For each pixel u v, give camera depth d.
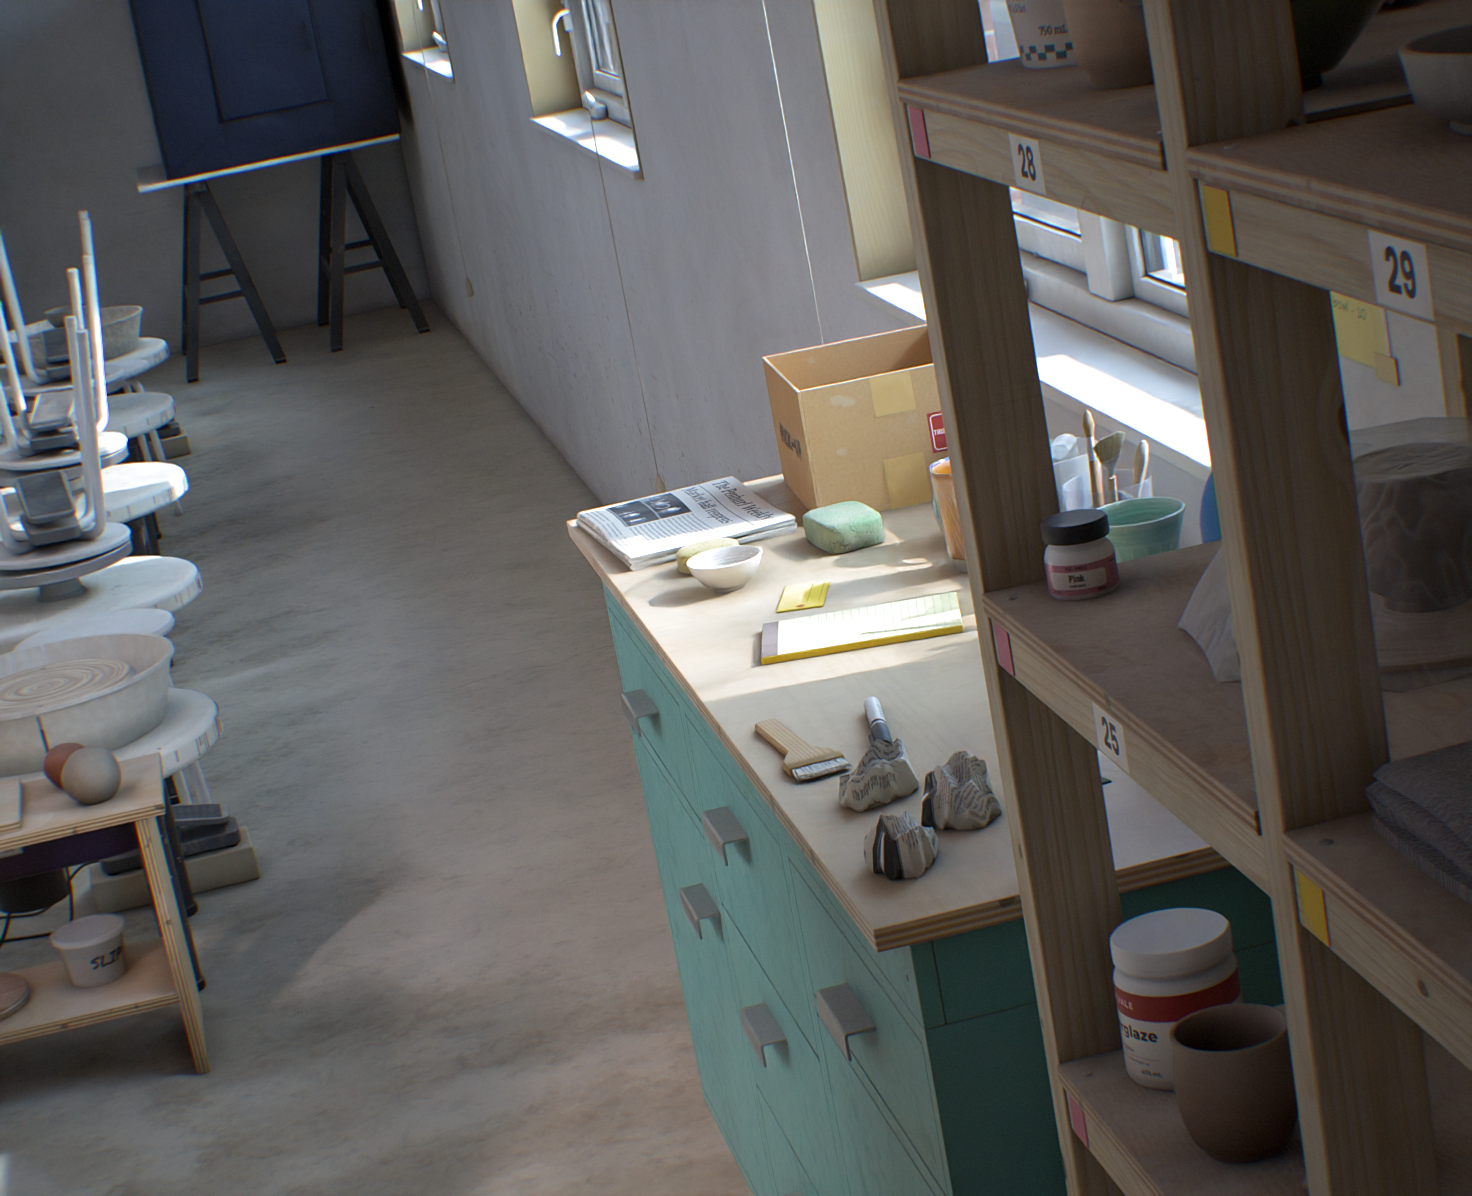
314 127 11.117
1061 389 3.430
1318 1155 1.661
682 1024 4.593
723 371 5.733
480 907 5.246
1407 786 1.531
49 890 5.166
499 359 10.010
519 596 7.290
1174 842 2.407
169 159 11.039
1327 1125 1.645
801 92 4.498
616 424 7.441
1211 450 1.577
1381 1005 1.635
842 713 2.887
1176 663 1.911
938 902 2.374
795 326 4.947
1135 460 3.001
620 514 3.766
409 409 9.931
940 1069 2.392
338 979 5.028
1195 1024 2.065
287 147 11.113
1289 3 1.571
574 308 7.747
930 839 2.458
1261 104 1.508
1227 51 1.498
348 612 7.436
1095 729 1.938
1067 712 1.998
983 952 2.376
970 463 2.123
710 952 3.633
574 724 6.195
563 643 6.810
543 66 7.633
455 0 8.916
